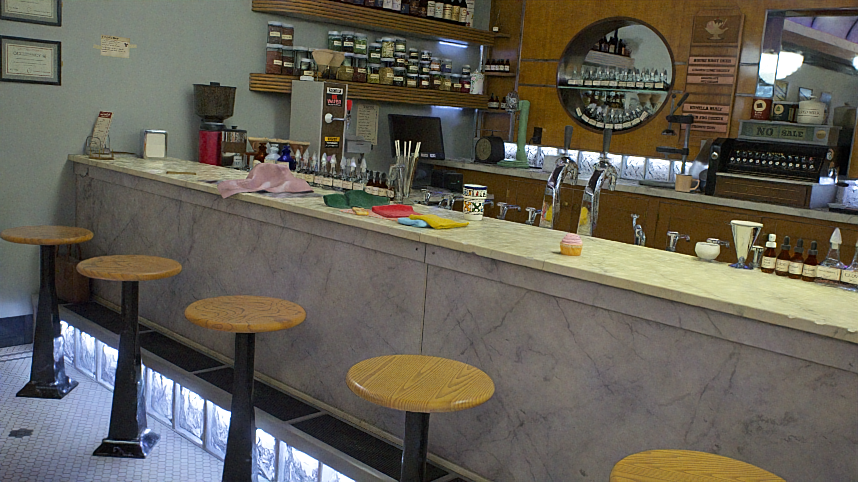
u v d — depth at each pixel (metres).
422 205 3.097
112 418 2.952
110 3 4.115
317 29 5.061
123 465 2.874
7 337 4.019
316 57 4.494
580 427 2.128
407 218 2.584
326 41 5.126
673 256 2.344
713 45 4.767
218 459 2.976
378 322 2.638
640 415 2.004
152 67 4.331
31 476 2.744
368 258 2.651
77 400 3.426
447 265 2.397
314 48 4.809
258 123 4.866
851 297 1.937
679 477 1.488
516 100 5.502
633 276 1.991
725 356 1.845
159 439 3.099
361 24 5.022
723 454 1.864
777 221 4.208
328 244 2.786
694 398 1.903
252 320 2.303
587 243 2.464
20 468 2.794
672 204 4.602
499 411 2.313
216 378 3.078
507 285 2.263
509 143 5.953
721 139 4.446
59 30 3.960
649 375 1.980
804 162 4.194
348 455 2.496
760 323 1.773
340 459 2.478
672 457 1.575
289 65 4.816
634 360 2.005
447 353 2.437
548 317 2.174
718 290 1.899
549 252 2.248
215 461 2.960
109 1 4.110
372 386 1.842
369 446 2.576
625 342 2.019
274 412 2.790
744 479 1.501
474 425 2.382
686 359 1.910
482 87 5.927
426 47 5.765
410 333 2.540
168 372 3.171
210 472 2.872
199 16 4.477
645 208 4.719
